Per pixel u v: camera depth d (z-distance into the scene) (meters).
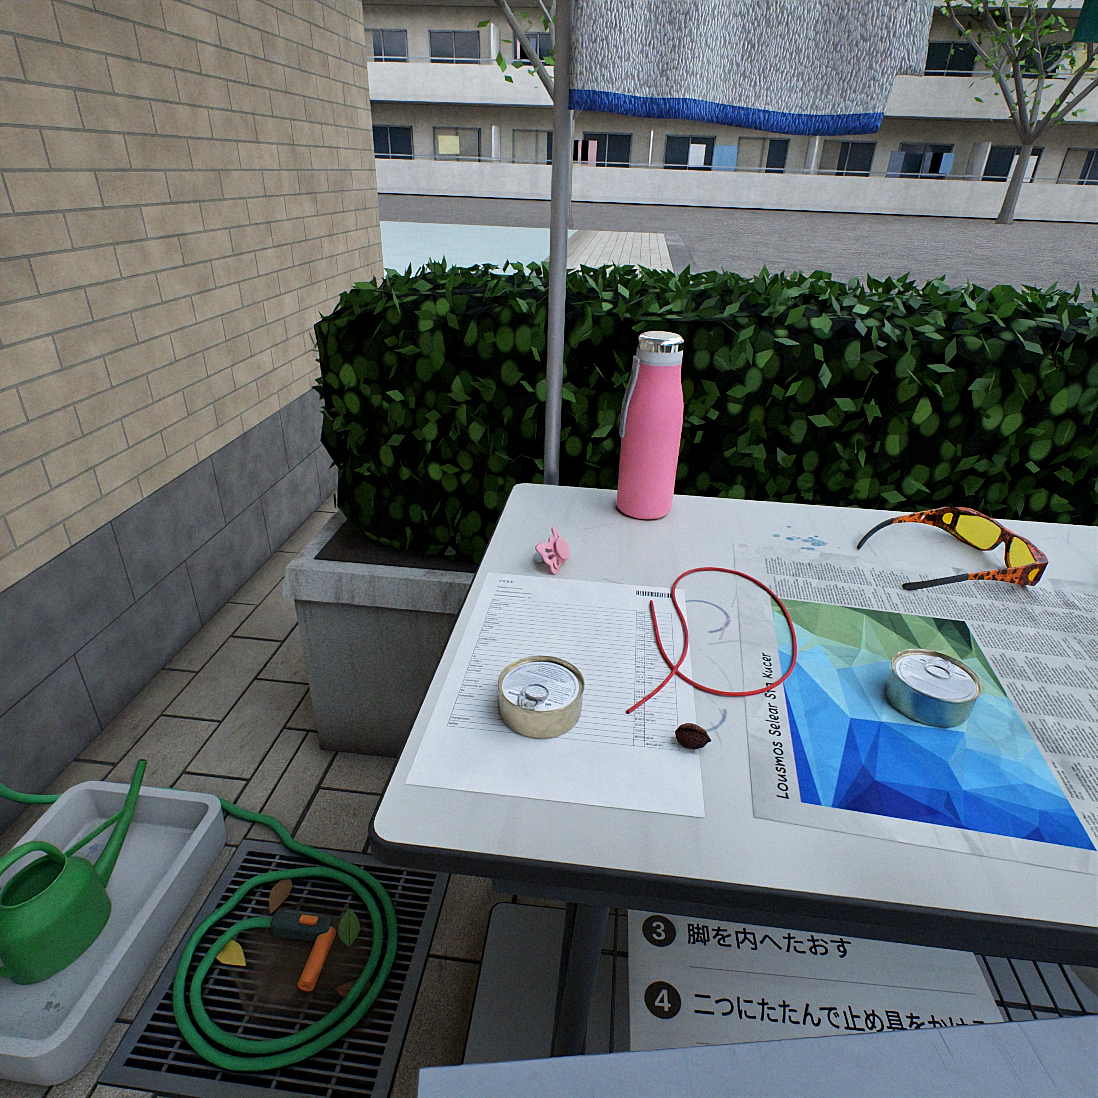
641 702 0.572
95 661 1.505
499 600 0.704
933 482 1.132
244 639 1.852
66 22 1.297
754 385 1.095
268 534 2.209
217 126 1.777
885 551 0.825
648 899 0.491
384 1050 1.009
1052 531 0.888
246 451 2.039
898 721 0.566
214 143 1.770
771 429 1.131
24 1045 0.919
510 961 1.049
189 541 1.802
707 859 0.448
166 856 1.261
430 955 1.135
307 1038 1.009
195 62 1.671
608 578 0.750
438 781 0.496
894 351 1.057
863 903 0.425
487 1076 0.385
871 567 0.789
